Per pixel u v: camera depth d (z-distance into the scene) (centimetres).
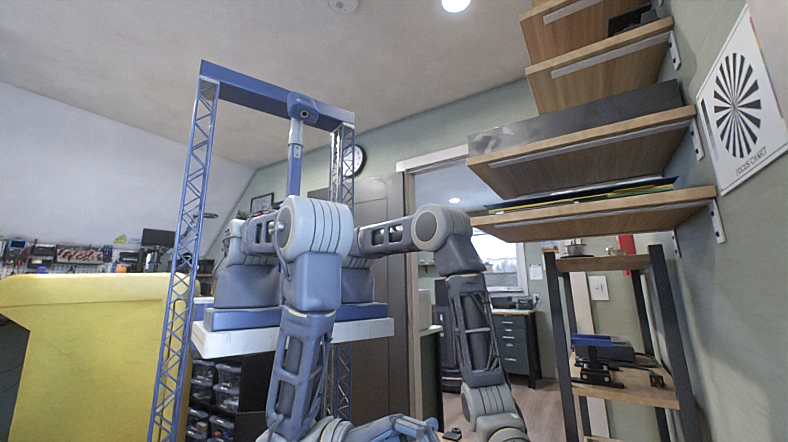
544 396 349.5
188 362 188.6
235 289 67.4
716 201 41.6
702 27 38.0
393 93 200.1
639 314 106.4
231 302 66.7
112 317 146.6
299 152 101.4
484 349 52.7
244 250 65.3
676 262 65.8
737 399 44.8
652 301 101.6
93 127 221.8
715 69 35.6
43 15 140.2
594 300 148.7
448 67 177.3
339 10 135.9
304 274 42.5
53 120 207.0
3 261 226.3
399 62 172.8
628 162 60.2
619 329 141.8
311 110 99.8
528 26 61.4
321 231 43.9
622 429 135.2
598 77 58.4
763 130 28.5
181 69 175.6
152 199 276.4
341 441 42.0
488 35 155.1
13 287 132.6
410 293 203.3
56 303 137.8
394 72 180.7
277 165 305.2
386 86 193.1
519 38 157.3
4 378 221.6
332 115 128.3
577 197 56.7
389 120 232.2
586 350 100.4
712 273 46.9
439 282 403.0
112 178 247.9
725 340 45.9
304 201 44.5
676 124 45.3
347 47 161.5
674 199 43.0
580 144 51.6
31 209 228.3
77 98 200.3
